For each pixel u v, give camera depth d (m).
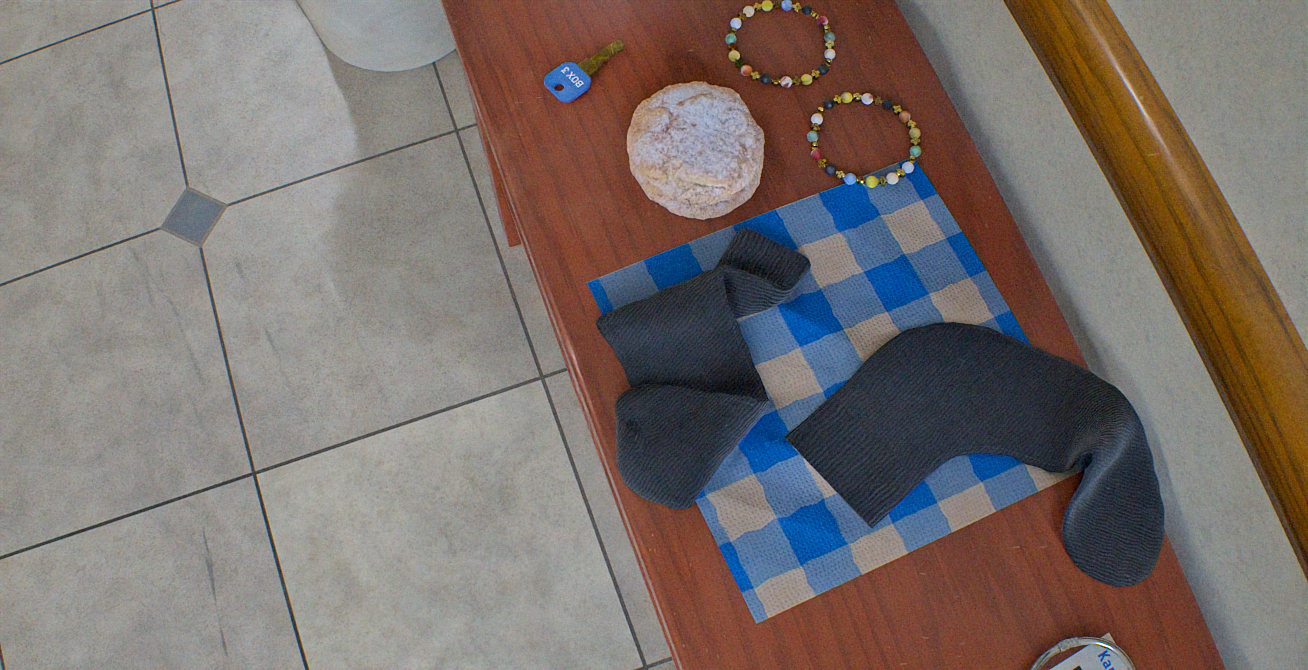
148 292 1.447
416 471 1.367
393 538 1.338
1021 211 0.662
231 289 1.449
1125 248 0.562
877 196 0.619
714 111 0.602
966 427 0.570
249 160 1.515
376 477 1.364
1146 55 0.487
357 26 1.430
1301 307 0.438
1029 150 0.627
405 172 1.507
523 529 1.343
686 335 0.572
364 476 1.364
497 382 1.406
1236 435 0.513
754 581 0.547
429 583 1.320
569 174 0.624
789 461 0.567
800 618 0.541
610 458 0.569
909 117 0.631
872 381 0.577
